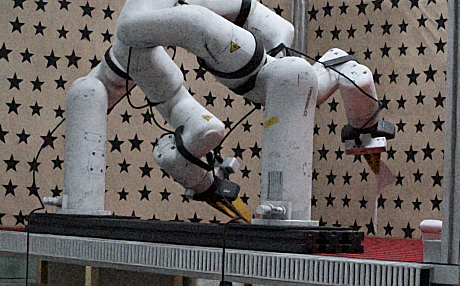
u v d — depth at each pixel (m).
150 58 2.593
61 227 3.017
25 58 3.549
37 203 3.575
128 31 2.452
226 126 3.966
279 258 2.357
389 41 3.824
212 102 3.933
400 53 3.788
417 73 3.733
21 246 3.074
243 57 2.469
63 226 3.021
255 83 2.585
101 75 3.167
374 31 3.873
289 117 2.483
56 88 3.609
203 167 2.790
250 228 2.488
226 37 2.460
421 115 3.715
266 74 2.517
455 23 2.094
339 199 3.965
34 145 3.568
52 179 3.604
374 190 3.851
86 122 3.041
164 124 3.829
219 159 2.874
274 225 2.457
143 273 6.003
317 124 4.053
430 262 2.116
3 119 3.510
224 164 2.871
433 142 3.676
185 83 3.873
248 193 4.018
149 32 2.440
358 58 3.922
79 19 3.651
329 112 4.013
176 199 3.856
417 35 3.737
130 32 2.451
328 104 4.018
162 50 2.624
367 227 3.867
